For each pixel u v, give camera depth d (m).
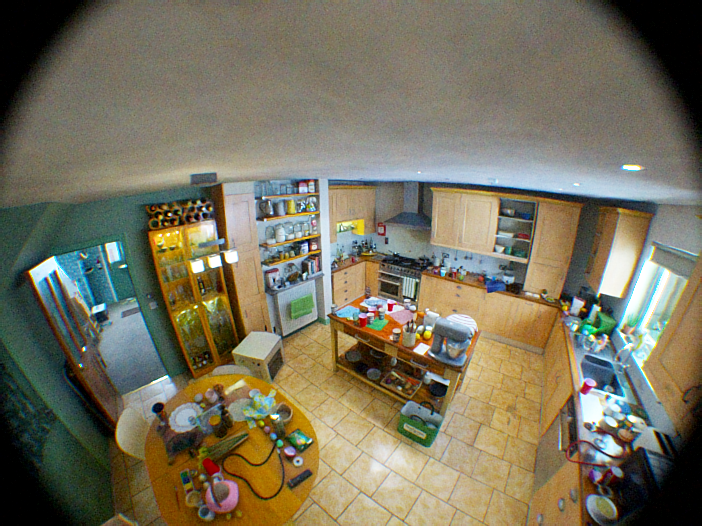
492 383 2.573
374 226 5.049
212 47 0.169
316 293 4.059
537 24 0.120
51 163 0.354
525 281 3.056
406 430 1.993
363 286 4.923
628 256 1.573
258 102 0.345
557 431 1.328
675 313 0.713
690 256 0.870
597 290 1.885
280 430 1.339
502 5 0.111
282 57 0.212
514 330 3.121
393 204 4.665
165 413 1.338
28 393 0.817
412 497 1.432
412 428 1.936
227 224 2.544
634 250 1.520
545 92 0.231
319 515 1.318
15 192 0.494
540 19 0.114
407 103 0.374
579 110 0.251
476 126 0.463
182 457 1.101
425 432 1.835
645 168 0.437
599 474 0.694
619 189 0.976
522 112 0.323
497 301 3.232
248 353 2.594
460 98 0.320
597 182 0.919
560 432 1.191
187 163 0.834
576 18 0.100
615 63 0.130
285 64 0.229
